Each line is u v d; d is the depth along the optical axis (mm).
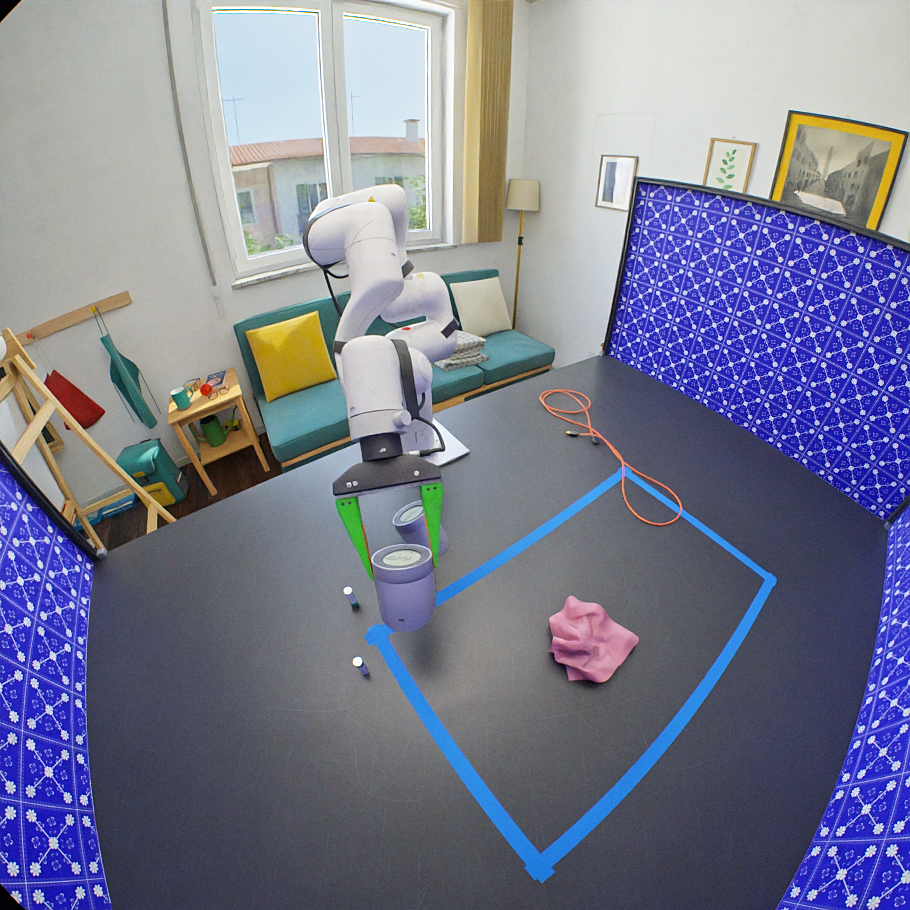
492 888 270
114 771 295
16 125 560
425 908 248
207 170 1244
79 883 144
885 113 616
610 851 297
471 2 1248
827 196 973
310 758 384
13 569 327
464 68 1596
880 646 436
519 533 725
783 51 769
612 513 767
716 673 478
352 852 294
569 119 1789
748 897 214
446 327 742
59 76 568
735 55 925
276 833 296
